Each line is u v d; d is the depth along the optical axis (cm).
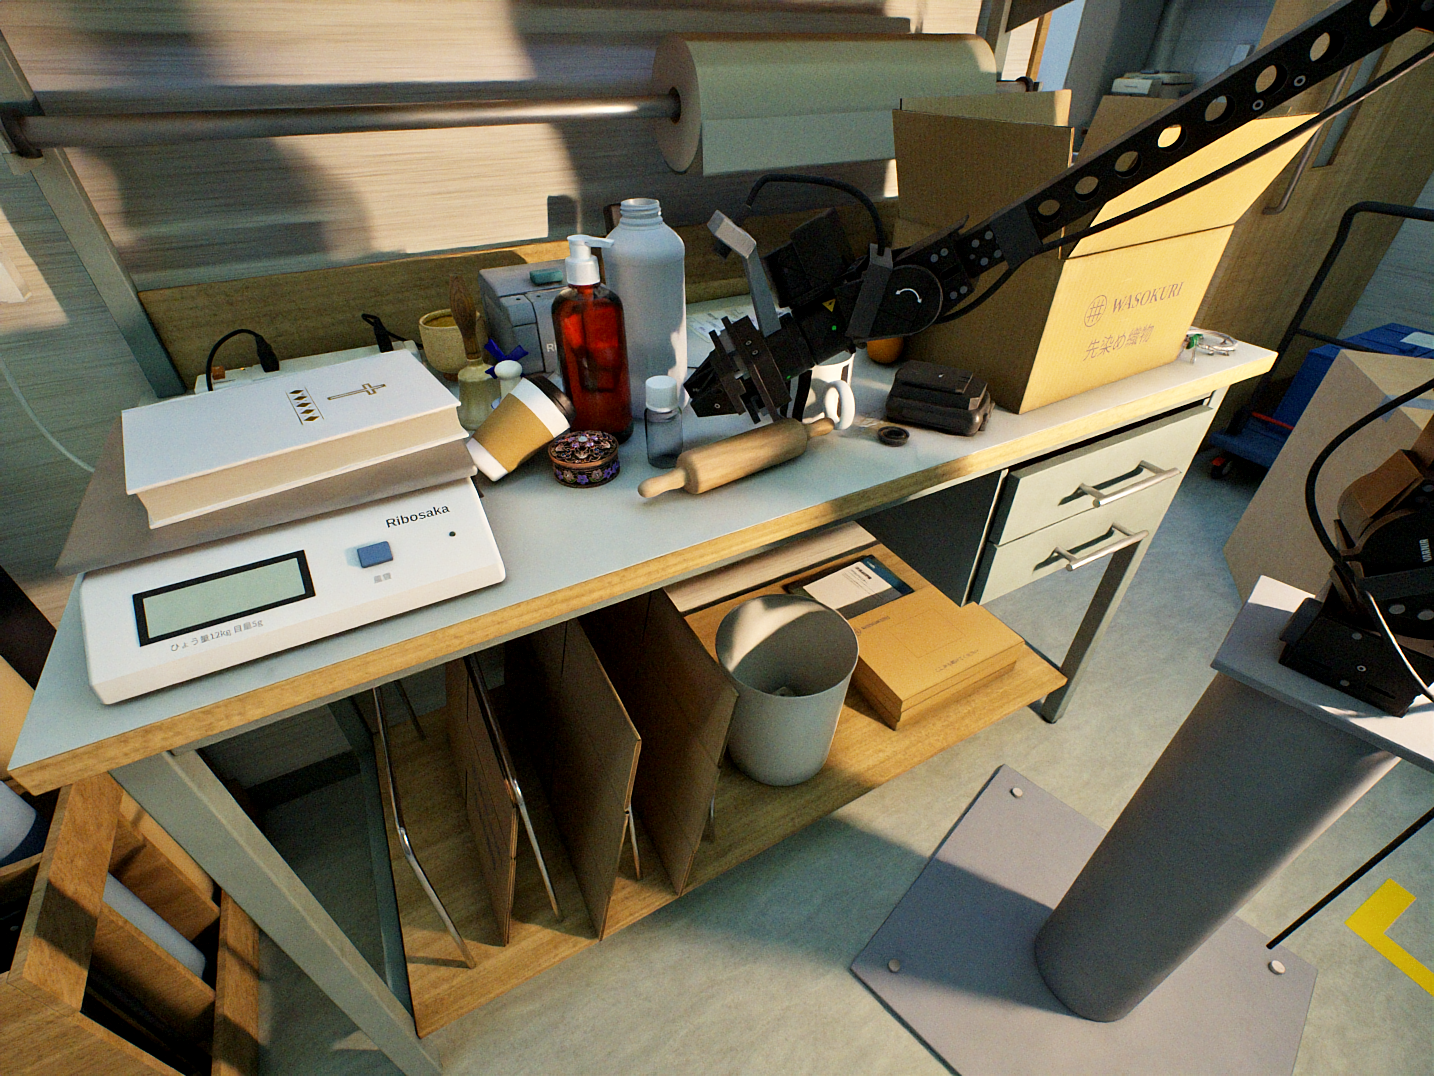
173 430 52.2
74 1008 65.2
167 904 95.3
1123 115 88.1
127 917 84.0
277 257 83.7
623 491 64.3
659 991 104.4
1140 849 80.2
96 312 78.2
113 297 74.2
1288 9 159.5
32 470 83.4
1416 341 208.4
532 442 63.9
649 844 108.1
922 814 128.2
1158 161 45.4
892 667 126.5
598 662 83.5
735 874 119.0
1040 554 93.7
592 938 96.8
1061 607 175.0
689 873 104.3
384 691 127.9
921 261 53.3
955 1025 99.7
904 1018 100.4
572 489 64.6
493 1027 100.6
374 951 109.0
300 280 82.7
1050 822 125.5
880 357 87.5
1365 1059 97.3
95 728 42.2
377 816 114.0
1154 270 75.8
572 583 53.4
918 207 79.5
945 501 90.8
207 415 54.3
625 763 78.2
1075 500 90.0
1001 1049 97.3
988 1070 95.3
